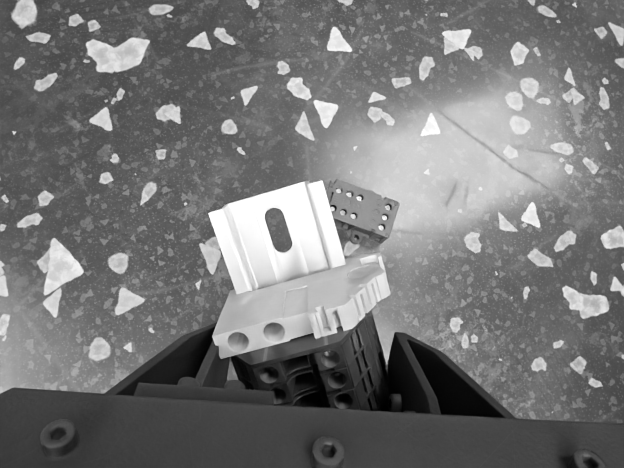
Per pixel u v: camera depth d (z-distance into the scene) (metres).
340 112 0.429
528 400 0.397
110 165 0.398
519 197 0.431
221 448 0.070
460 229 0.419
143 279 0.383
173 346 0.128
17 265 0.375
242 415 0.074
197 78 0.421
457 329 0.402
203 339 0.137
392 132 0.430
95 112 0.405
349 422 0.075
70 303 0.374
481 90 0.449
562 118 0.452
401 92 0.439
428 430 0.075
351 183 0.417
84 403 0.074
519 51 0.461
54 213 0.385
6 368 0.360
